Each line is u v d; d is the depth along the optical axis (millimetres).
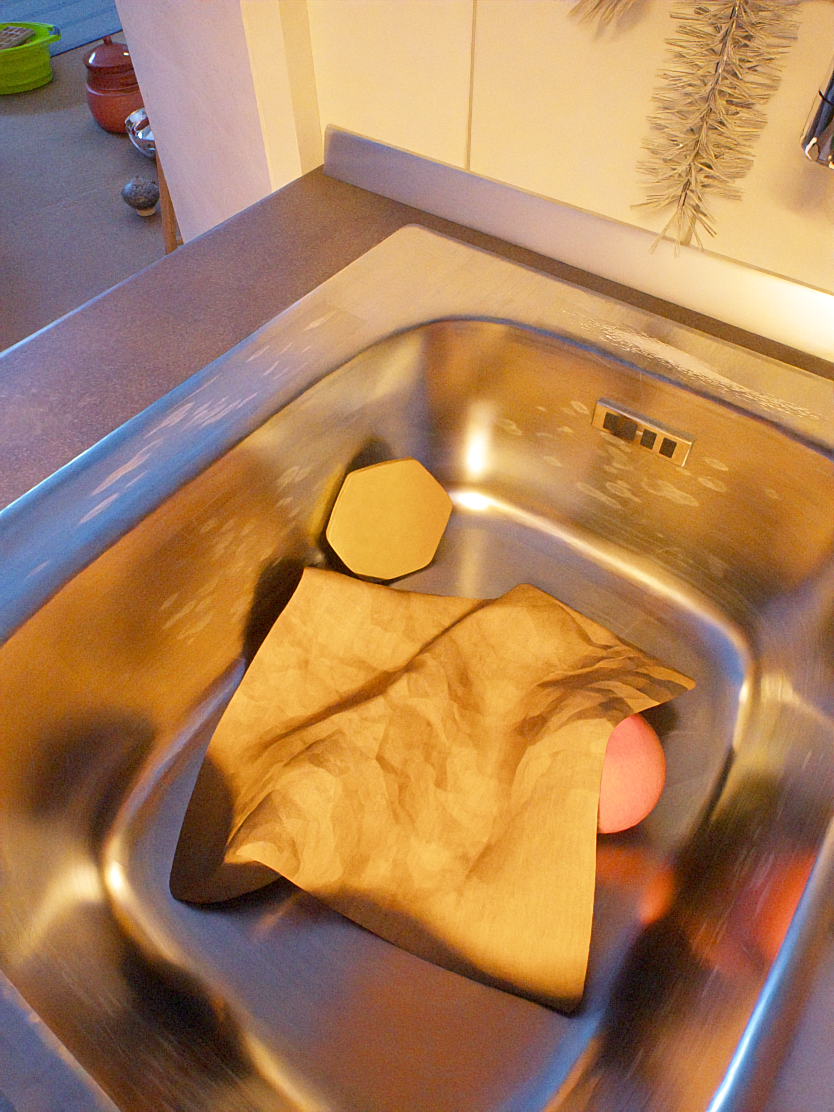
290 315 424
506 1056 334
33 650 314
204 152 734
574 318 423
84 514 337
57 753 345
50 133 2566
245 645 448
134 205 2162
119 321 429
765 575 417
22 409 384
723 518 421
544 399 448
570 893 344
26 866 309
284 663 451
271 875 361
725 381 387
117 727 382
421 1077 330
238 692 441
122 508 339
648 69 371
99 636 346
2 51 2635
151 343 416
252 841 333
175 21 639
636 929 362
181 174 901
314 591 448
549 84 406
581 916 342
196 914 371
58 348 415
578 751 356
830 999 216
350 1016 345
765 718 408
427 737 396
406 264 459
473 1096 325
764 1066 207
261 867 351
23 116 2653
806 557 387
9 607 307
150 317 431
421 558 496
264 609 451
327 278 453
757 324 412
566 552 501
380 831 373
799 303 394
